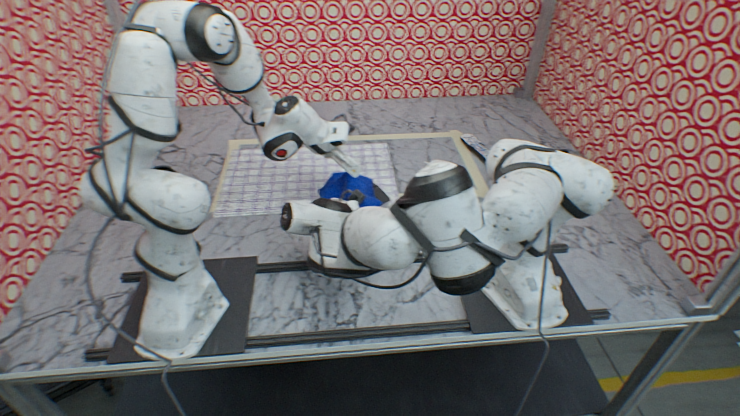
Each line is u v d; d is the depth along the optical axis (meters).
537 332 1.037
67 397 1.760
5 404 1.623
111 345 0.990
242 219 1.331
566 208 0.858
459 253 0.657
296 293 1.110
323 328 1.029
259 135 1.155
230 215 1.340
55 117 1.279
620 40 1.374
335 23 1.752
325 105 1.932
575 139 1.663
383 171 1.530
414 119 1.836
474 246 0.649
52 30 1.288
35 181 1.179
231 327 0.999
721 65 1.024
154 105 0.758
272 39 1.767
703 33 1.069
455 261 0.661
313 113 1.128
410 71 1.911
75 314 1.055
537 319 1.006
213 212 1.356
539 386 1.566
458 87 1.982
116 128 0.758
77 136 1.383
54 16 1.301
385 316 1.057
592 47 1.523
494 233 0.679
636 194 1.341
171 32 0.774
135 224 1.310
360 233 0.727
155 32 0.767
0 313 1.033
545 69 1.864
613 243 1.260
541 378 1.590
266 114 1.173
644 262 1.203
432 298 1.101
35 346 0.987
